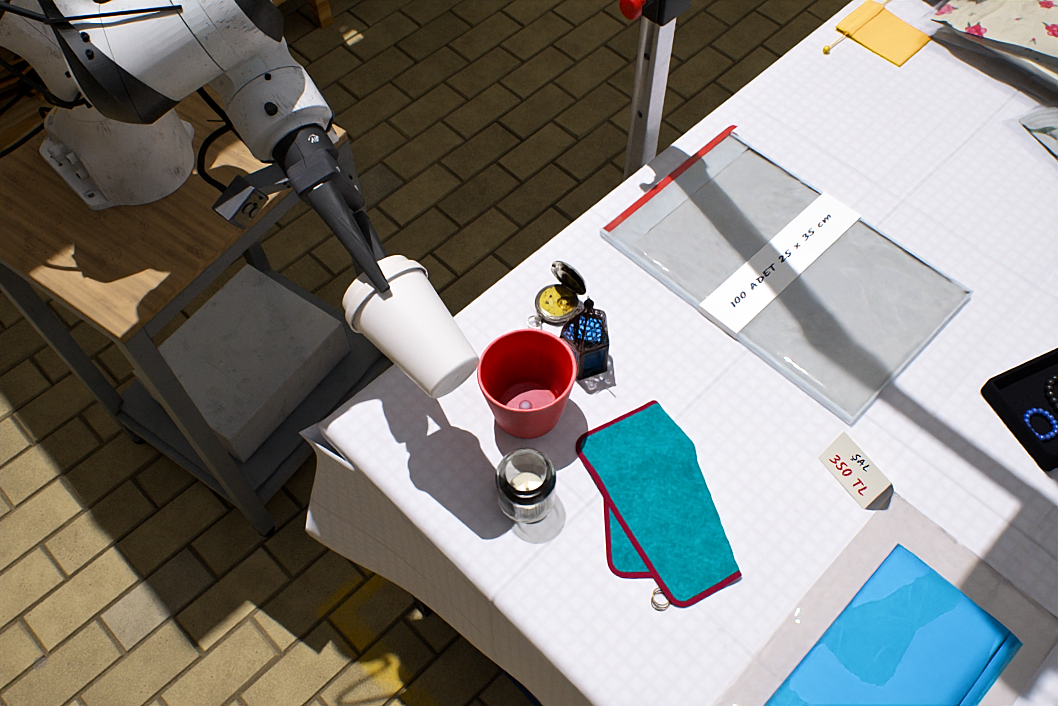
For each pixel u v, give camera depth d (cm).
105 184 124.0
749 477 104.7
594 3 259.6
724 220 122.2
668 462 104.5
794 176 126.2
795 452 106.3
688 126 235.6
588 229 122.9
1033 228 123.1
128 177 123.9
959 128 132.3
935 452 106.3
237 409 165.5
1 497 183.9
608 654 94.7
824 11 258.1
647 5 110.2
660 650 94.9
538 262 120.1
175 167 127.4
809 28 254.3
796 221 121.9
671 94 241.3
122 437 190.6
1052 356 110.6
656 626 96.2
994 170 128.3
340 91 241.7
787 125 132.6
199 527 180.6
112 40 77.8
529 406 108.2
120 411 178.3
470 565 99.6
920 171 128.2
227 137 133.7
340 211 83.1
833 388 109.3
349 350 183.1
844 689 91.0
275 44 86.5
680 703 92.3
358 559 128.4
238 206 88.6
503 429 107.2
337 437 107.7
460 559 100.1
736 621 96.5
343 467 110.8
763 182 125.6
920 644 94.0
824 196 124.1
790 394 110.2
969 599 96.9
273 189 90.8
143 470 187.2
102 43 77.8
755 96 135.6
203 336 173.4
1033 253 120.9
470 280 210.9
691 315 115.9
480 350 113.3
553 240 122.2
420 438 107.1
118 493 184.2
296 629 170.6
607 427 107.6
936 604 96.3
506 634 104.4
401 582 126.8
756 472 105.1
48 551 178.6
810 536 101.2
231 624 171.0
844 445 103.0
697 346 113.6
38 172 130.2
